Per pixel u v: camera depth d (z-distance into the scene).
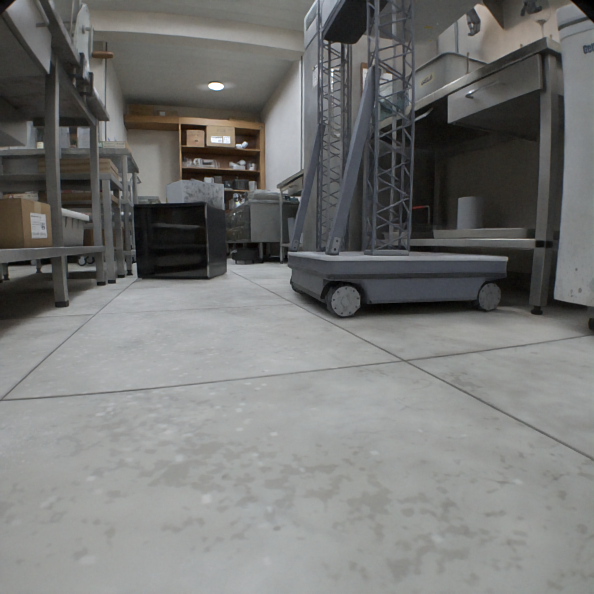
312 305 1.247
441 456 0.352
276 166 6.112
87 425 0.407
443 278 1.051
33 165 2.207
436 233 1.606
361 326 0.928
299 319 1.013
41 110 1.522
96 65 4.050
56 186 1.123
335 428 0.412
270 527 0.262
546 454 0.344
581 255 0.811
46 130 1.081
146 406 0.463
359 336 0.827
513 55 1.021
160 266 2.126
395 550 0.237
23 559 0.210
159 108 6.516
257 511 0.279
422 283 1.039
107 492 0.293
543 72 0.959
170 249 2.103
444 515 0.270
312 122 2.492
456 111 1.305
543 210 1.028
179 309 1.162
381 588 0.207
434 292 1.053
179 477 0.320
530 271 1.720
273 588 0.209
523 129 1.371
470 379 0.559
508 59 1.042
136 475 0.319
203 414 0.444
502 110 1.190
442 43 2.143
